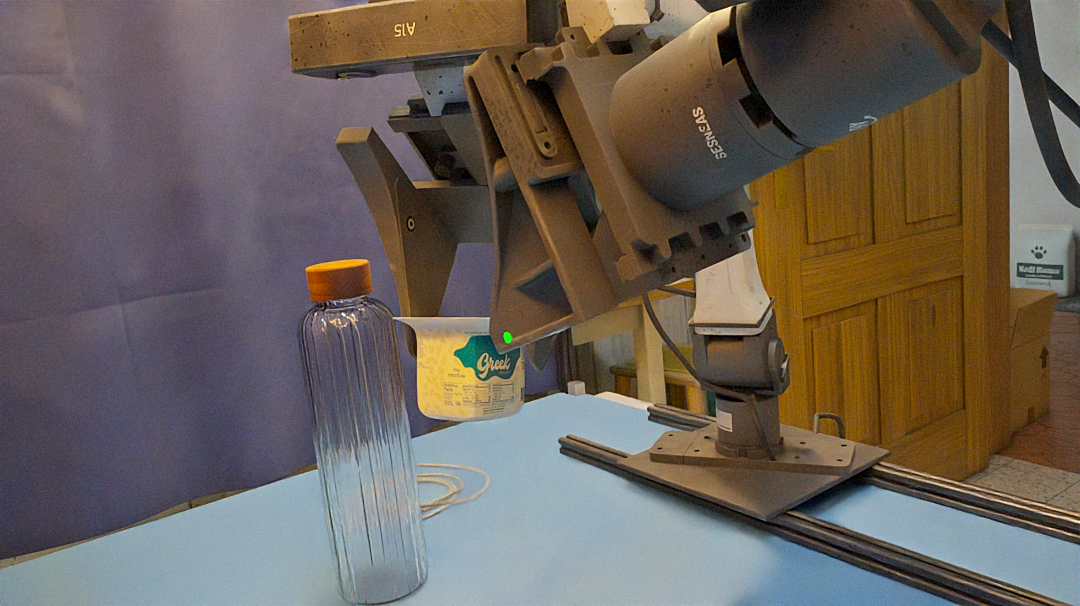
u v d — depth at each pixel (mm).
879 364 2174
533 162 286
